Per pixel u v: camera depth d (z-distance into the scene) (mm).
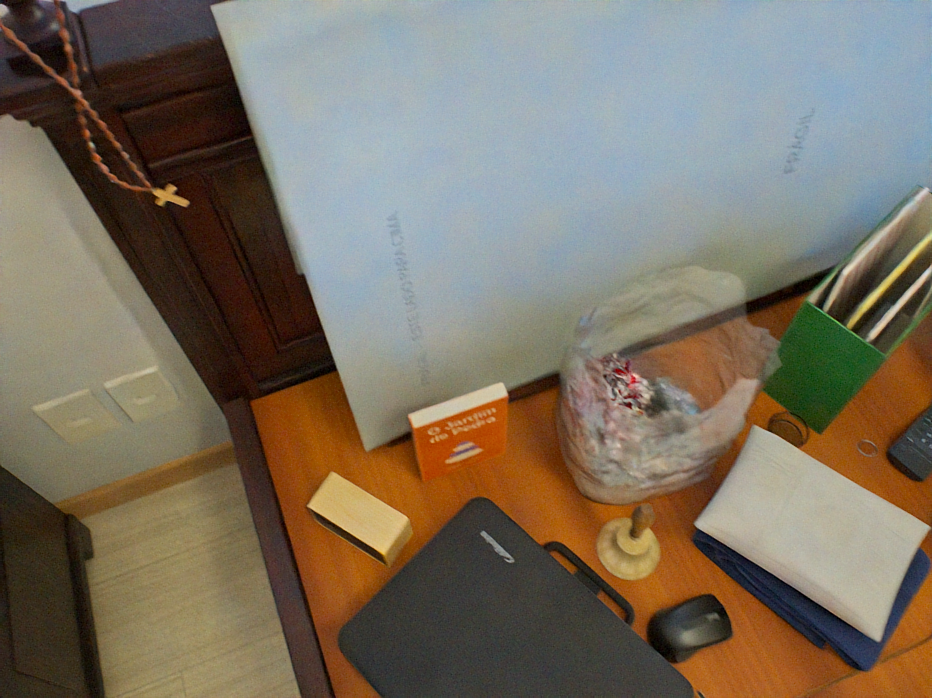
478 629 982
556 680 951
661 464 1056
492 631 981
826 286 1062
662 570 1065
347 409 1197
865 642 969
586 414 997
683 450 1077
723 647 1014
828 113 1016
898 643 1012
